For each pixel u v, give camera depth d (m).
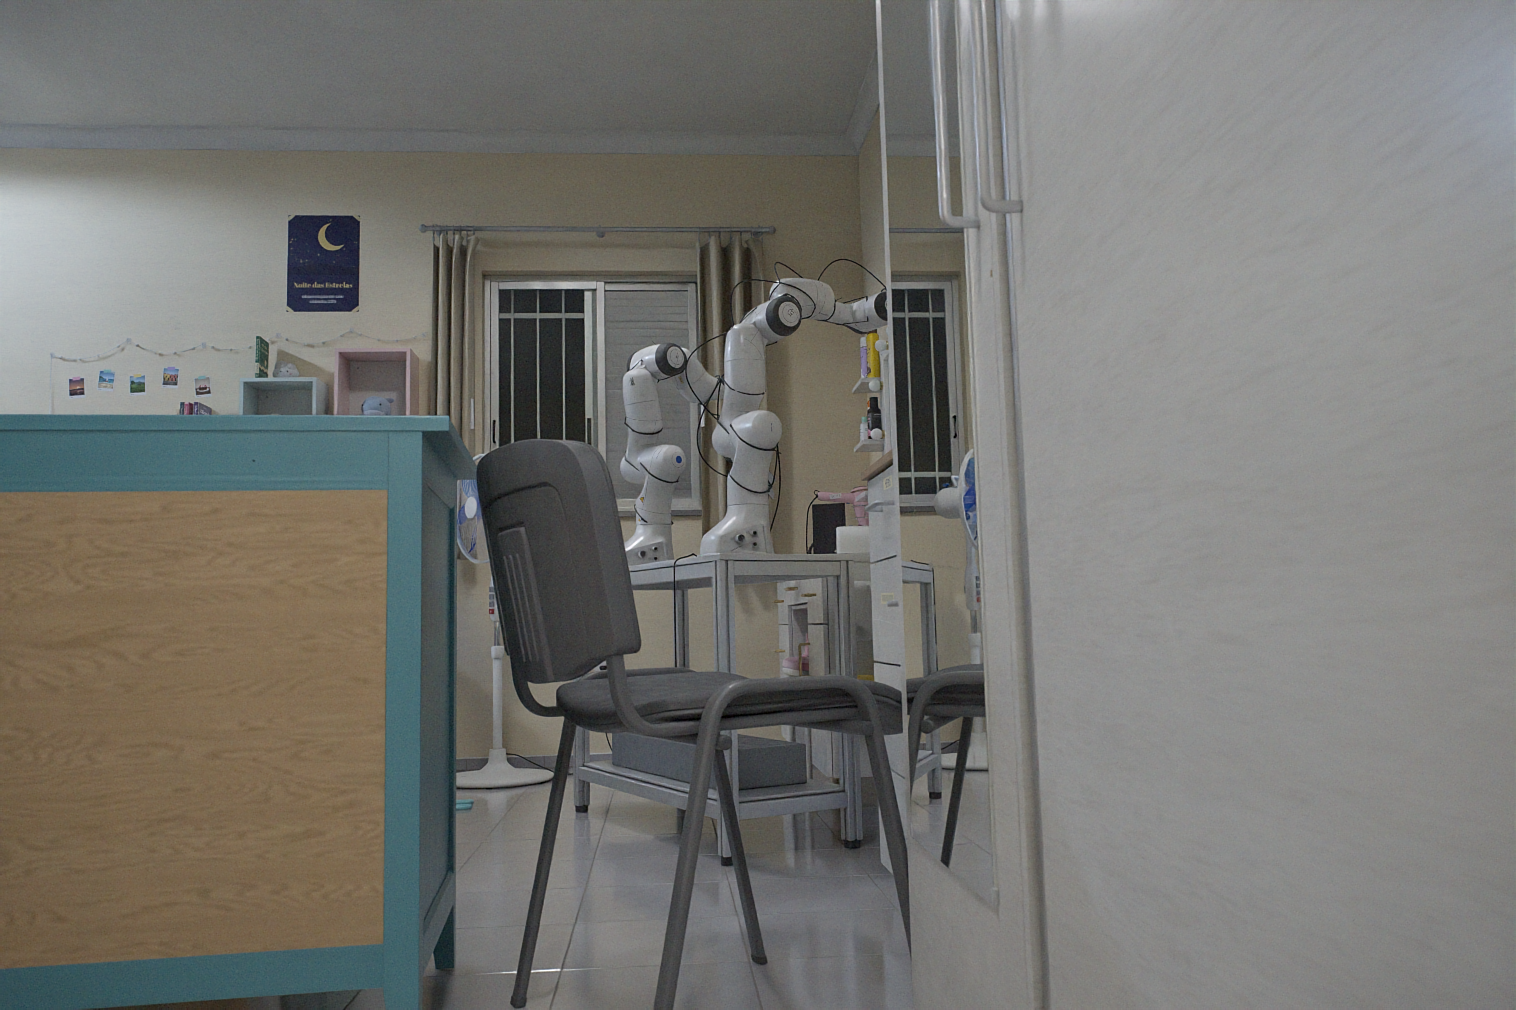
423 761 1.587
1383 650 0.517
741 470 3.082
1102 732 0.850
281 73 4.491
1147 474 0.764
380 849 1.534
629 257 5.099
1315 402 0.568
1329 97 0.552
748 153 5.188
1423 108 0.485
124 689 1.506
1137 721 0.787
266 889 1.507
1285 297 0.593
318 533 1.566
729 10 4.112
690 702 1.452
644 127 5.059
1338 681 0.552
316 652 1.549
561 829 3.338
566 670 1.502
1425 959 0.492
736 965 1.965
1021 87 1.013
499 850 3.044
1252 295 0.626
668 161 5.161
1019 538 1.031
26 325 4.854
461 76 4.552
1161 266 0.738
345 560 1.567
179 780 1.505
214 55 4.339
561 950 2.083
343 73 4.504
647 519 3.614
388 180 5.048
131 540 1.528
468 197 5.069
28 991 1.451
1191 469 0.701
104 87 4.569
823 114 4.974
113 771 1.494
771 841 3.074
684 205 5.145
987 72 1.080
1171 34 0.719
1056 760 0.950
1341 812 0.551
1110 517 0.828
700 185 5.161
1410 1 0.492
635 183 5.138
